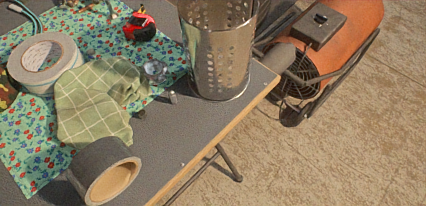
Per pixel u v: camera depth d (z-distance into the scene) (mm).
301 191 1227
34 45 541
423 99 1453
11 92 520
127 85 499
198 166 1301
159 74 533
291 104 1369
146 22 585
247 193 1230
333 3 1202
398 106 1435
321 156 1308
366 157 1299
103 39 609
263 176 1268
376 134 1358
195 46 402
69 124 474
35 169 458
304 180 1252
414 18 1766
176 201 1221
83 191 360
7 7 676
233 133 1384
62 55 523
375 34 1296
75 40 610
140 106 517
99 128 476
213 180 1265
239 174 1230
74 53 524
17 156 471
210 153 1333
